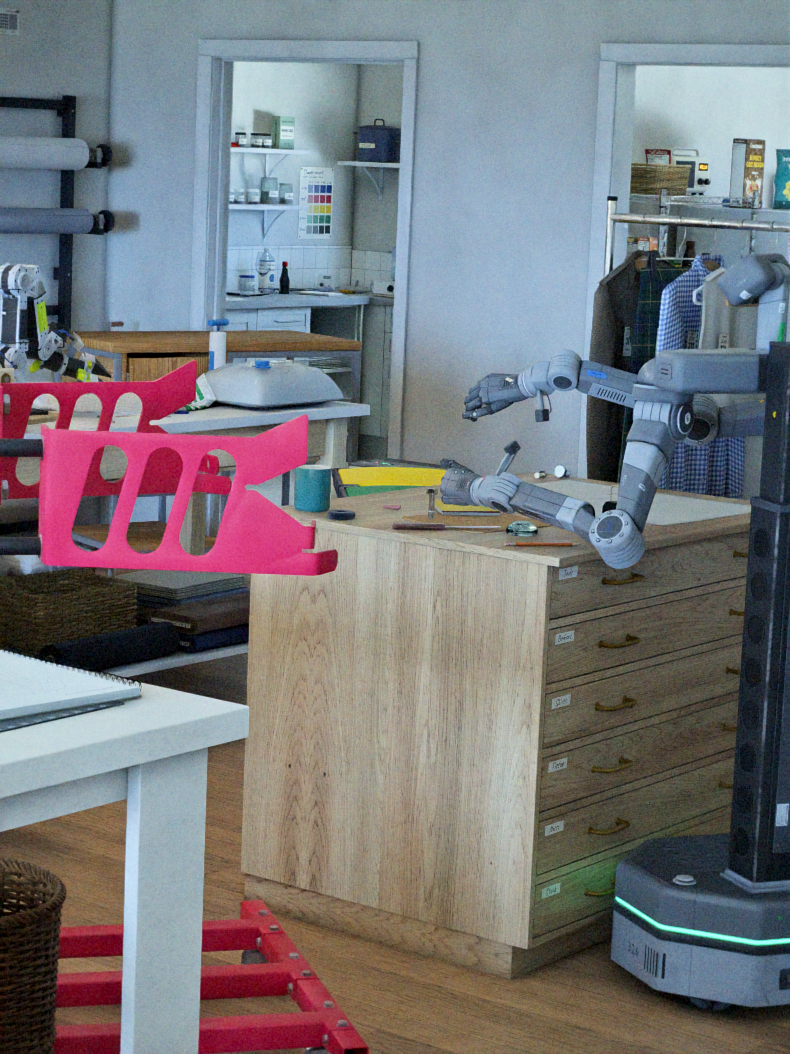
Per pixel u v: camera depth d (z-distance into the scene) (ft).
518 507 16.538
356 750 17.500
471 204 29.781
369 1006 16.238
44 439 13.545
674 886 16.402
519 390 17.153
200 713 11.117
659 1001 16.575
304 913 17.958
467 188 29.794
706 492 20.911
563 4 28.725
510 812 16.737
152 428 16.378
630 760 17.383
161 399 16.379
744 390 16.095
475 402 17.280
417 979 16.809
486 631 16.713
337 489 21.835
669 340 20.047
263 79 44.113
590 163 28.710
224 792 21.449
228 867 19.227
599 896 17.245
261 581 17.886
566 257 29.033
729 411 17.079
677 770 18.109
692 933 16.326
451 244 30.015
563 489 19.676
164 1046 11.328
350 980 16.730
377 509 18.148
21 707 10.847
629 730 17.483
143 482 16.406
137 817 10.996
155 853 11.108
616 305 20.605
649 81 33.453
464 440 30.178
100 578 24.724
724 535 18.229
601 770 17.104
